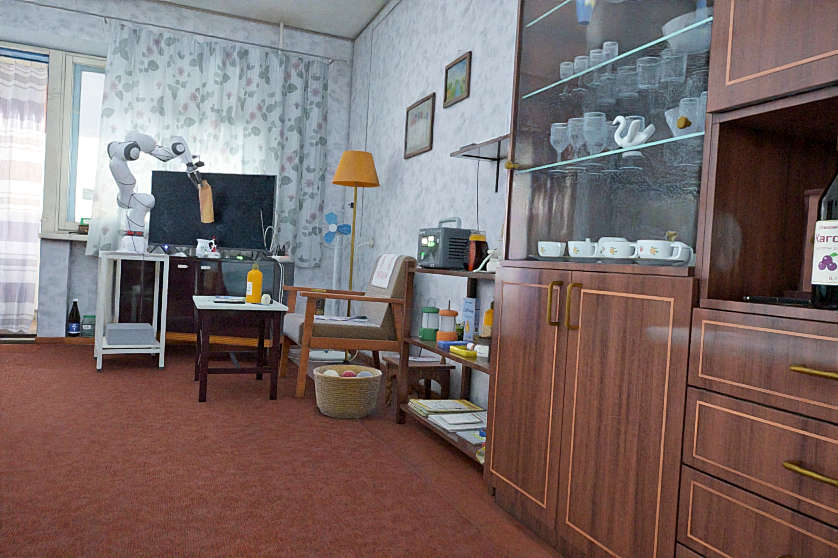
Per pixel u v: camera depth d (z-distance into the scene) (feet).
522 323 5.918
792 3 3.463
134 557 4.933
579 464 5.022
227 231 14.486
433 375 10.125
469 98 10.471
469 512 6.267
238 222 14.446
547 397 5.480
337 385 9.482
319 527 5.678
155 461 7.166
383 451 8.047
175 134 15.445
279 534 5.489
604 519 4.713
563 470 5.216
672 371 4.154
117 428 8.364
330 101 17.345
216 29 16.106
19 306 15.409
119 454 7.333
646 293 4.412
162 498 6.124
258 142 16.170
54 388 10.416
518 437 5.891
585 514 4.923
